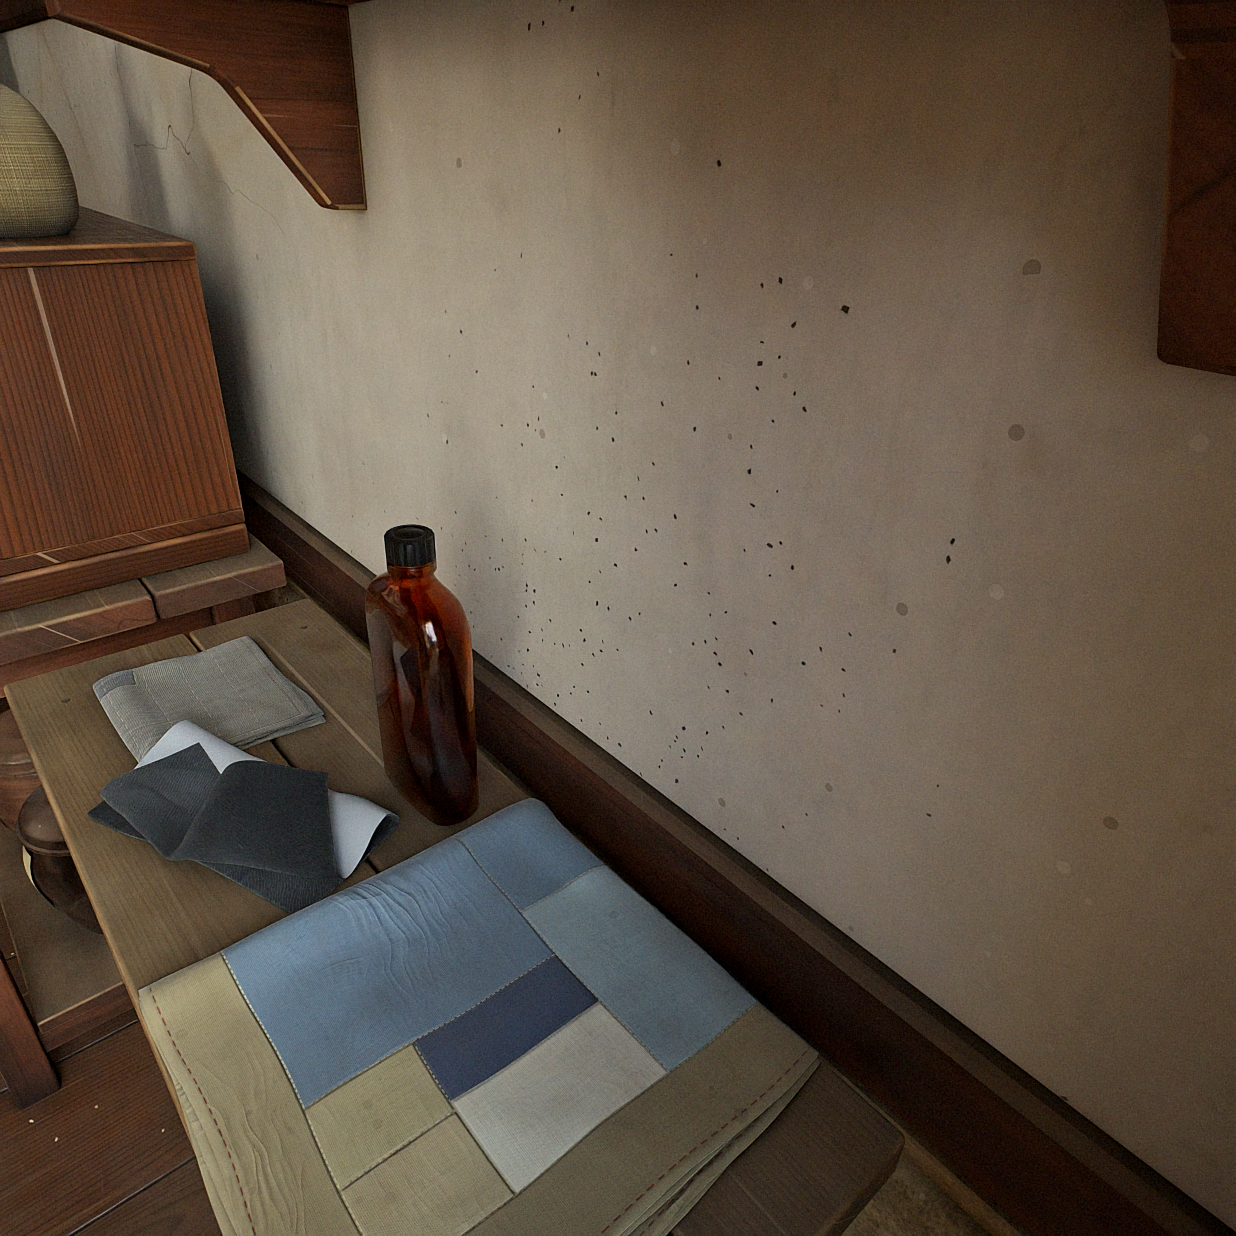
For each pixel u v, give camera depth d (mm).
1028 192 319
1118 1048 397
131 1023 1139
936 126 337
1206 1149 378
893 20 338
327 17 621
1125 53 284
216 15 577
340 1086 438
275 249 857
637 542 556
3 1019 968
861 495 414
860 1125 437
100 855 576
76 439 799
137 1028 1132
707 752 565
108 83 1103
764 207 408
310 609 883
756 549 478
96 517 836
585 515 591
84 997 1037
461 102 560
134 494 850
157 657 792
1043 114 308
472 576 743
